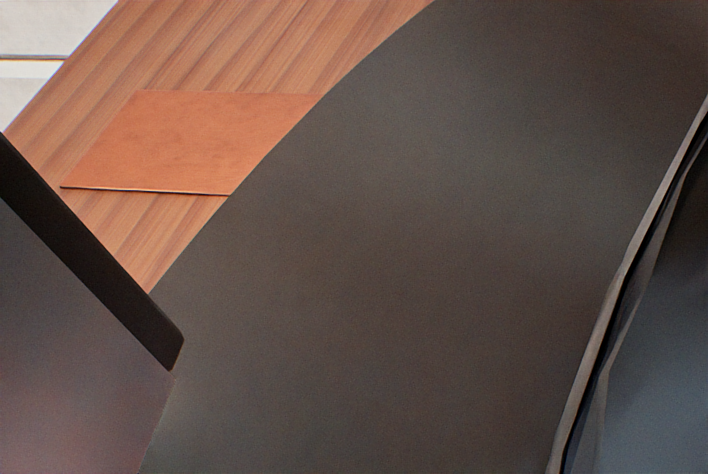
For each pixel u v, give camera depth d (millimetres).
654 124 126
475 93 129
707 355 81
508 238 121
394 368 120
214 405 124
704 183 84
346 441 120
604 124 126
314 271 124
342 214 125
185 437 125
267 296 125
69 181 348
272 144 343
